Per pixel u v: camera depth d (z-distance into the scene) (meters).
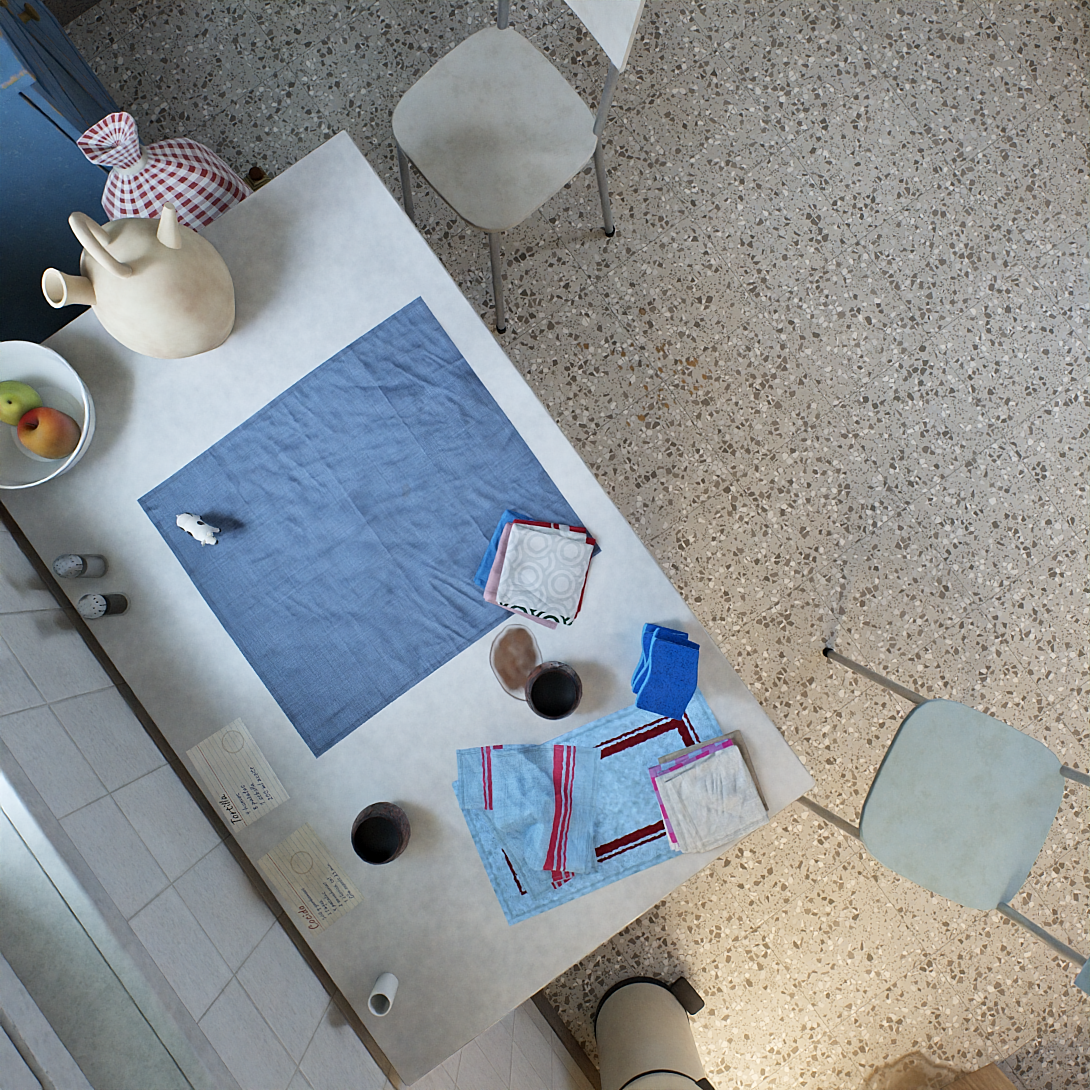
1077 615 1.848
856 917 1.819
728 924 1.817
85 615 1.005
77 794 0.888
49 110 1.083
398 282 1.104
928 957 1.816
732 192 1.886
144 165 1.059
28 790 0.805
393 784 1.077
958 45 1.902
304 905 1.068
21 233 1.234
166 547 1.088
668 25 1.901
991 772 1.381
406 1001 1.065
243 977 0.940
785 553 1.852
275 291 1.103
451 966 1.067
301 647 1.083
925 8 1.905
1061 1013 1.811
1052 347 1.873
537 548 1.070
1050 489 1.860
